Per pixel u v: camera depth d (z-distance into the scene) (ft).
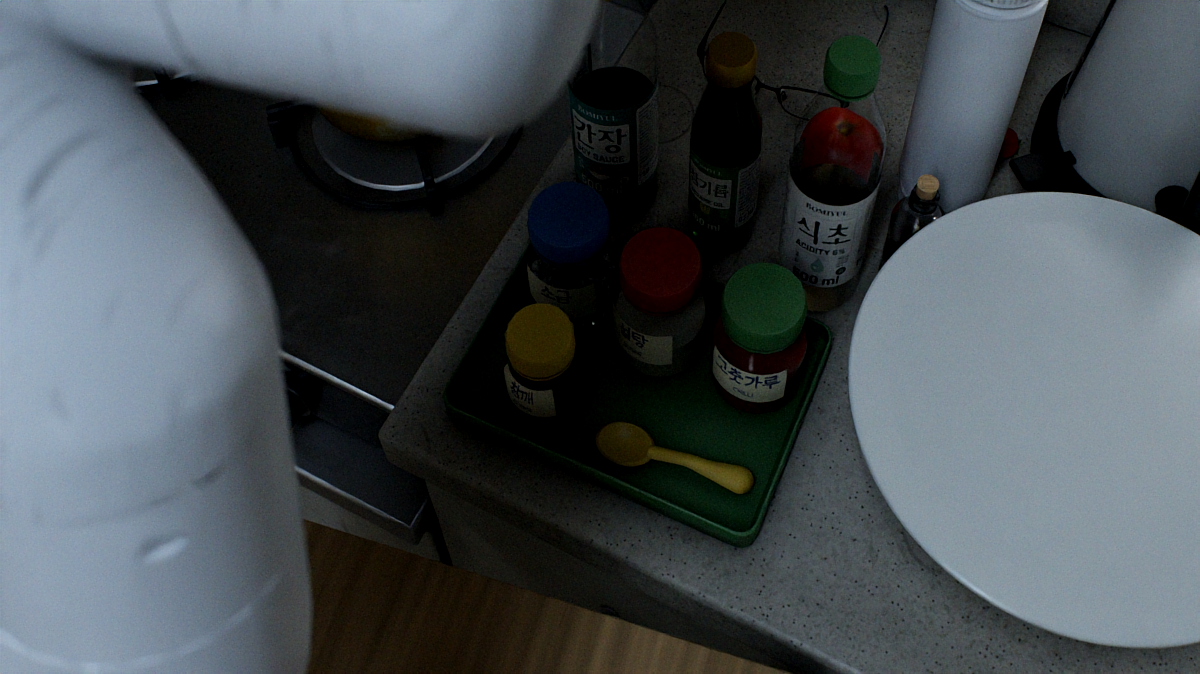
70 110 0.811
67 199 0.781
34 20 0.807
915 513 2.265
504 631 2.381
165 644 0.952
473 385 2.802
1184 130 2.676
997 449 2.335
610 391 2.781
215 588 0.952
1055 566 2.205
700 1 3.468
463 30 0.729
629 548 2.582
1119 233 2.598
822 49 3.349
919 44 3.347
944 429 2.362
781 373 2.588
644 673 2.327
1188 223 2.598
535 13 0.748
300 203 3.285
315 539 2.500
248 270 0.916
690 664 2.333
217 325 0.854
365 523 3.542
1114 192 2.877
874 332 2.483
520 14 0.739
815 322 2.787
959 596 2.500
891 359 2.451
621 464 2.649
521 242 3.029
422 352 3.015
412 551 3.516
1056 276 2.545
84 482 0.825
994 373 2.425
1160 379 2.404
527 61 0.769
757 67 3.322
